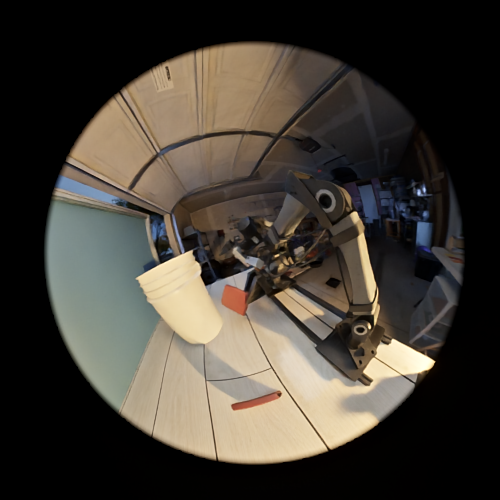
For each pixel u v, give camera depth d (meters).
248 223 0.369
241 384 0.106
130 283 0.275
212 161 1.045
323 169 2.112
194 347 0.254
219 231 3.751
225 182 1.904
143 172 0.330
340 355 0.092
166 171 0.673
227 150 0.908
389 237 1.143
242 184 2.779
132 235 0.373
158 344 0.200
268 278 0.303
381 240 1.377
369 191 2.002
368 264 0.100
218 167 1.278
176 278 0.251
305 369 0.117
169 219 1.576
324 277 1.568
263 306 0.470
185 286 0.268
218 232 3.740
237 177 1.886
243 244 0.437
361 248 0.094
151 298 0.192
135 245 0.408
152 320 0.341
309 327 0.266
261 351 0.233
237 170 1.585
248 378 0.129
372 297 0.076
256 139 0.783
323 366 0.098
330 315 0.266
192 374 0.112
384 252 0.969
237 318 0.428
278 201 4.551
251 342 0.280
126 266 0.272
